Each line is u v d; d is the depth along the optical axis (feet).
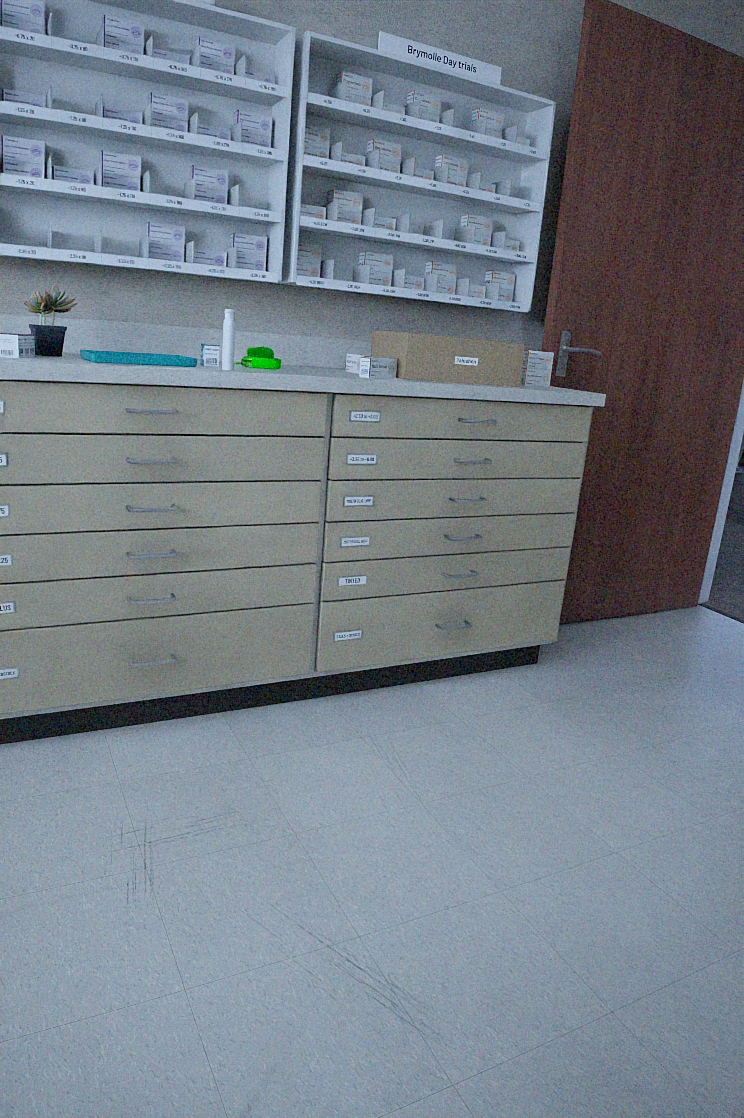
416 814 5.351
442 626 7.076
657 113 7.841
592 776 6.023
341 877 4.647
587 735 6.682
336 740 6.256
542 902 4.565
